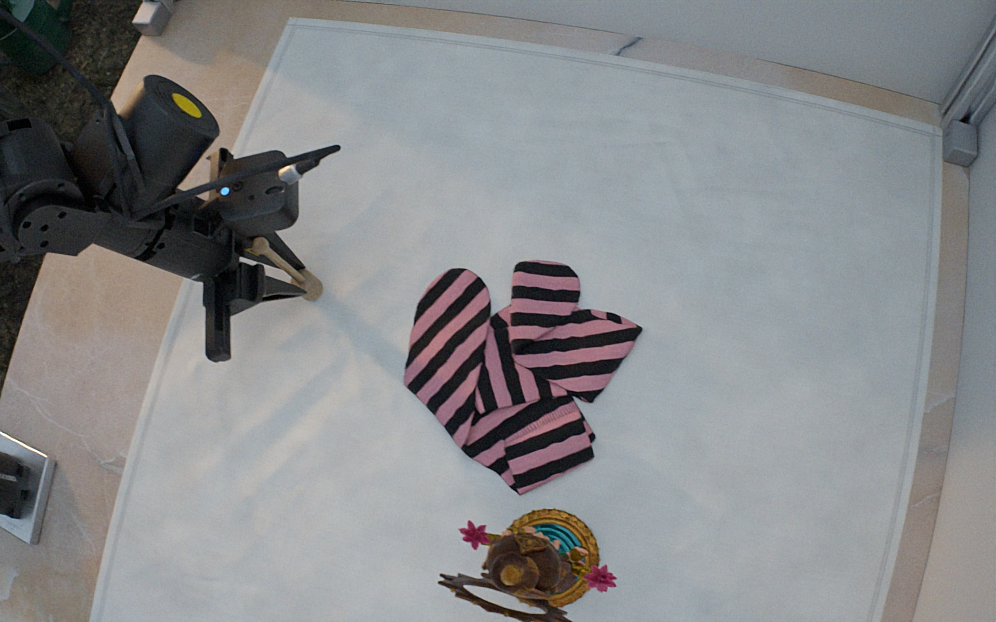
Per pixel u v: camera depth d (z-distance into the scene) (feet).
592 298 1.987
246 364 2.070
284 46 2.380
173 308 2.156
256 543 1.917
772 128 2.055
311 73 2.329
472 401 1.908
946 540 1.569
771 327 1.895
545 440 1.837
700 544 1.765
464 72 2.246
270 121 2.297
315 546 1.895
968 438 1.611
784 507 1.759
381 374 2.007
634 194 2.055
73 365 2.158
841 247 1.927
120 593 1.921
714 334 1.913
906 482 1.722
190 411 2.054
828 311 1.884
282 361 2.058
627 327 1.909
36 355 2.191
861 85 2.059
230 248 1.706
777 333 1.888
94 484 2.033
